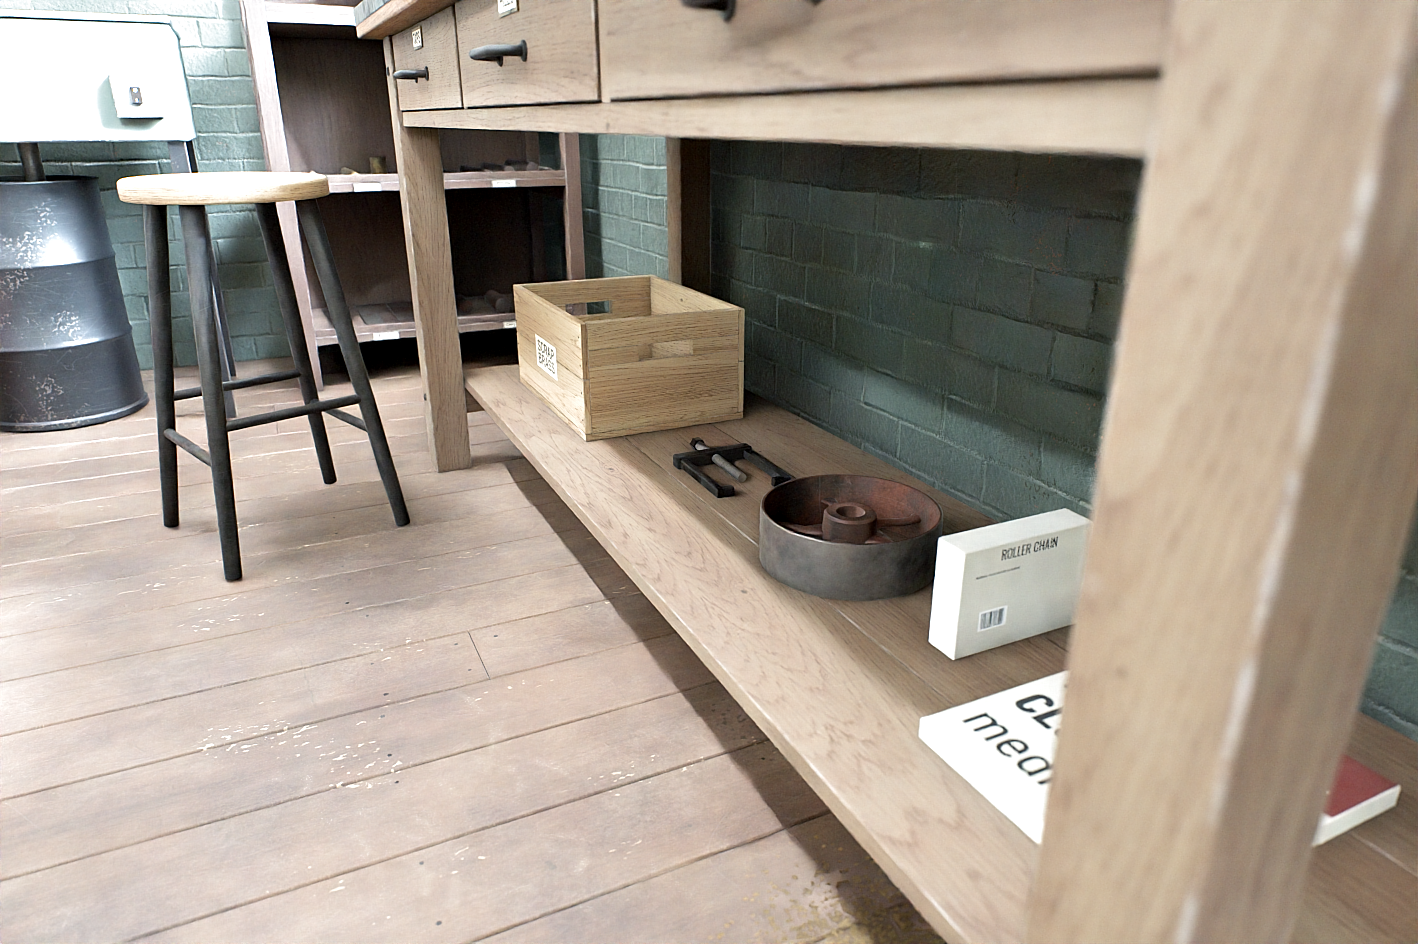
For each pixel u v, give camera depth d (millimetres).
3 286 2094
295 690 1217
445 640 1334
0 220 2051
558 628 1366
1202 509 311
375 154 2824
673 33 630
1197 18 286
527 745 1110
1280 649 308
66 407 2222
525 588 1482
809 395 1843
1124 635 349
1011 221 1281
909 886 661
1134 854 362
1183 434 313
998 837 694
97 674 1251
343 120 2757
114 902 887
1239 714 312
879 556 1015
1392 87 242
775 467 1390
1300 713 328
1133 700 350
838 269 1682
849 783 750
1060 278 1219
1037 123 362
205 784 1044
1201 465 309
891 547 1015
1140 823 357
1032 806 697
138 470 1978
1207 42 284
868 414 1668
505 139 2976
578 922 865
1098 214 1148
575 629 1363
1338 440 282
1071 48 337
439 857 942
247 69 2638
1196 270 299
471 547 1625
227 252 2763
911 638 961
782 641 954
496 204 3029
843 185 1628
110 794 1029
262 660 1284
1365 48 245
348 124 2766
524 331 1803
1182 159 298
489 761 1083
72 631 1356
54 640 1333
